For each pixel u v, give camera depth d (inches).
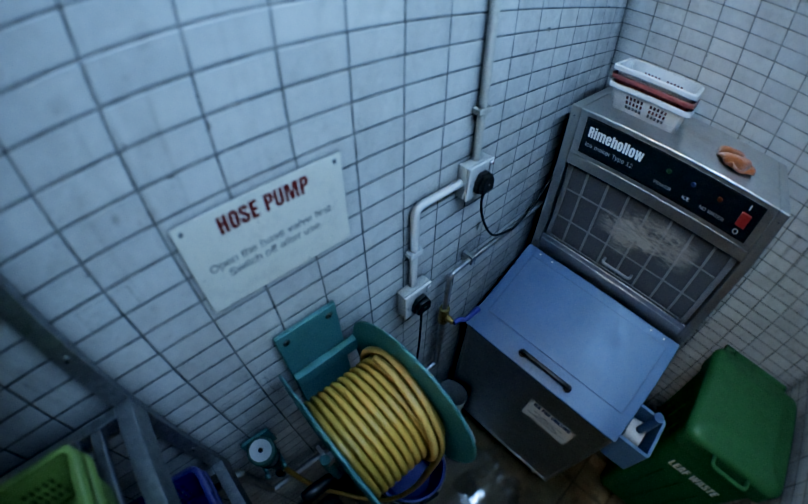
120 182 12.53
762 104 30.54
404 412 23.07
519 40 26.42
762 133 31.88
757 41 27.94
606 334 40.03
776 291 36.87
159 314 16.97
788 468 28.38
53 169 10.22
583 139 36.32
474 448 22.55
